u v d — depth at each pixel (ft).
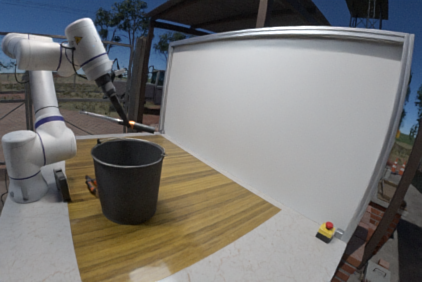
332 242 2.309
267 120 3.459
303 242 2.309
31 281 1.037
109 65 1.779
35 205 1.929
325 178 2.682
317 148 2.770
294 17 6.436
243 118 3.890
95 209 2.271
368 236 4.984
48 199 2.135
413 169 3.238
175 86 5.807
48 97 2.353
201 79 4.823
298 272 1.795
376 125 2.056
